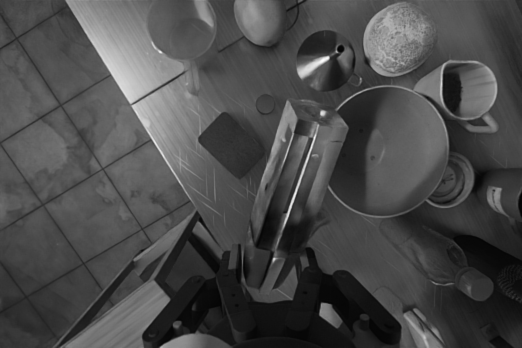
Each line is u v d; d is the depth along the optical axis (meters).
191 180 0.598
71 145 1.448
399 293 0.639
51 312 1.548
